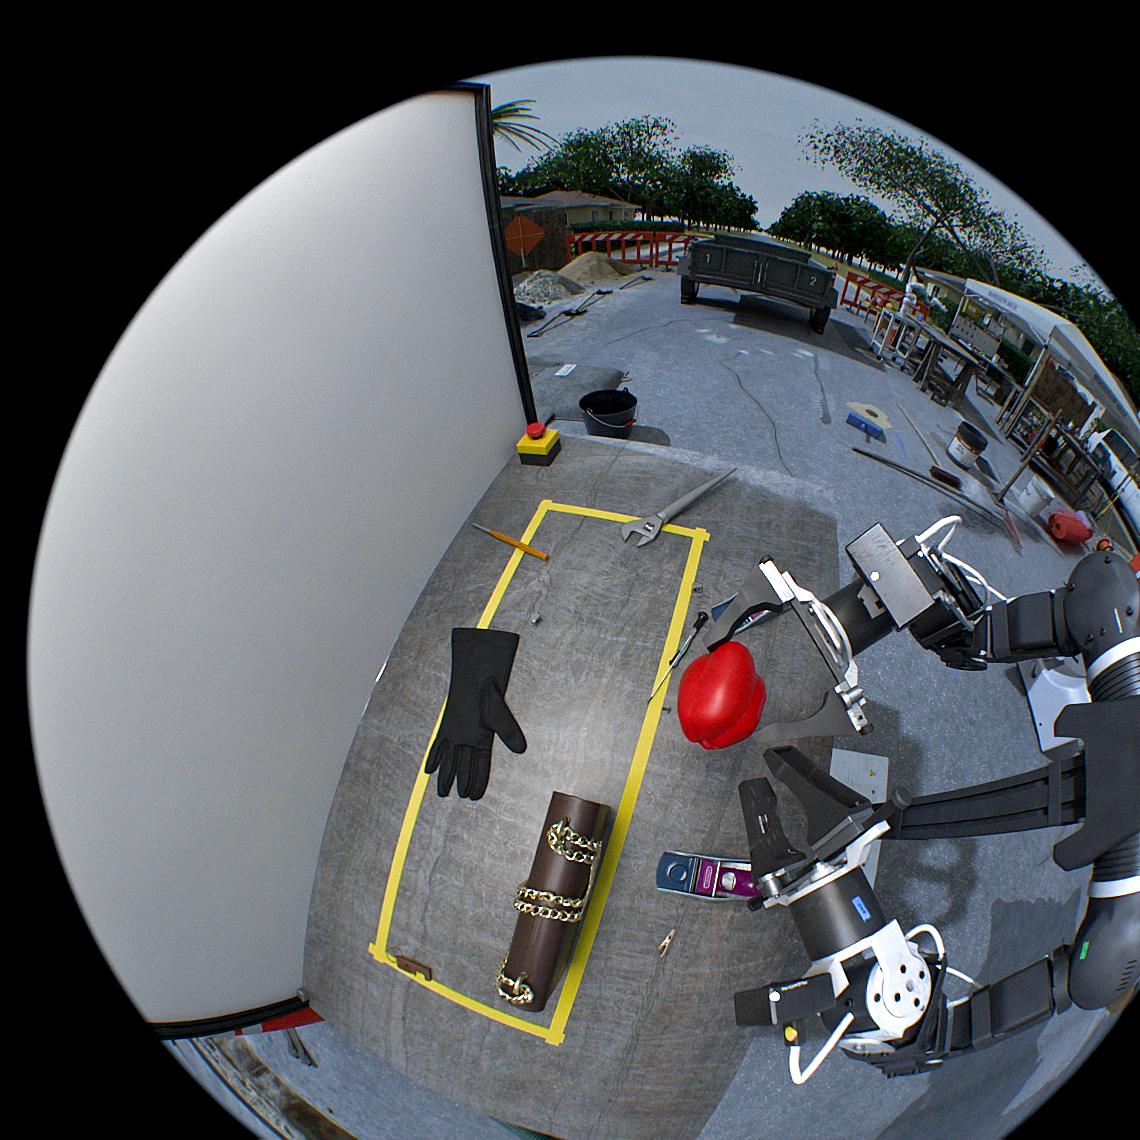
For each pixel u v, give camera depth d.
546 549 0.618
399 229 0.171
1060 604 0.195
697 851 0.433
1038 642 0.227
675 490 0.676
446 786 0.457
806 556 0.615
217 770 0.228
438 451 0.505
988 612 0.331
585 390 2.088
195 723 0.199
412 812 0.445
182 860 0.147
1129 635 0.101
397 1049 0.275
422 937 0.372
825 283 2.248
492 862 0.424
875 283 3.632
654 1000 0.349
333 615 0.402
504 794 0.461
